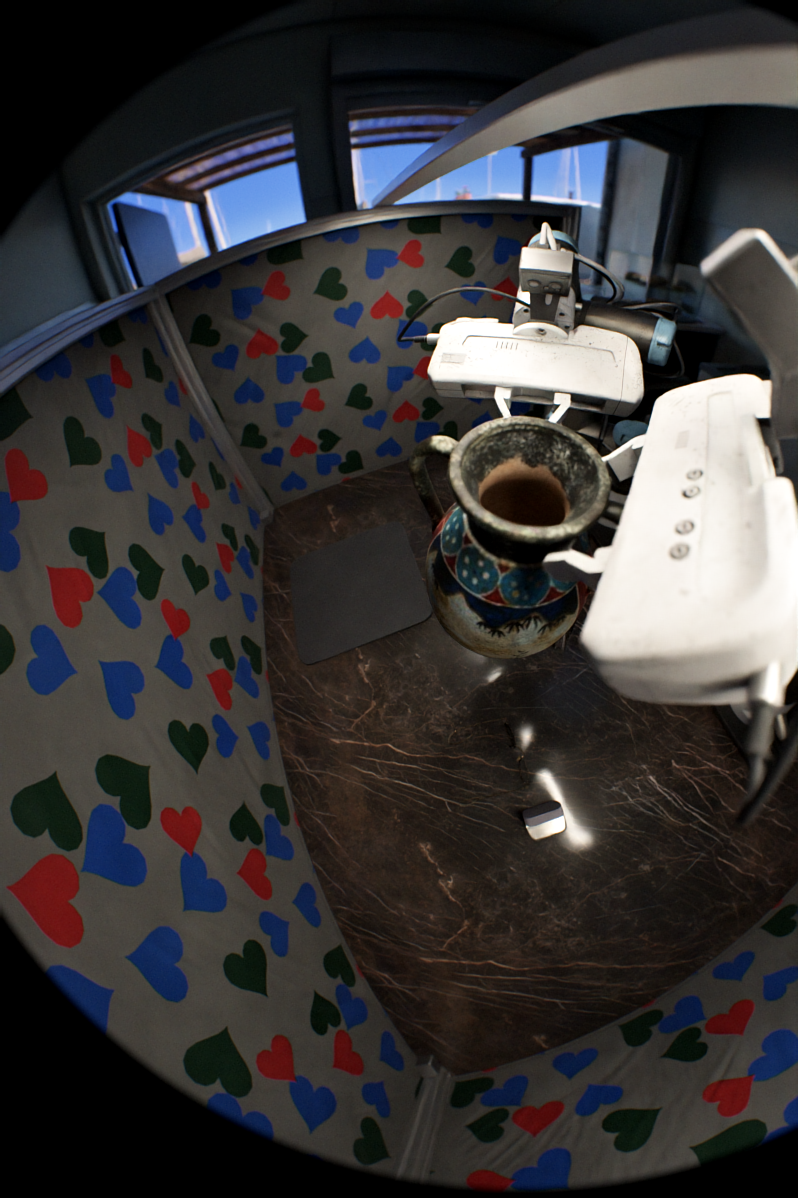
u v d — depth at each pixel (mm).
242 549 587
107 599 203
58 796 72
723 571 100
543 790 458
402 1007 232
